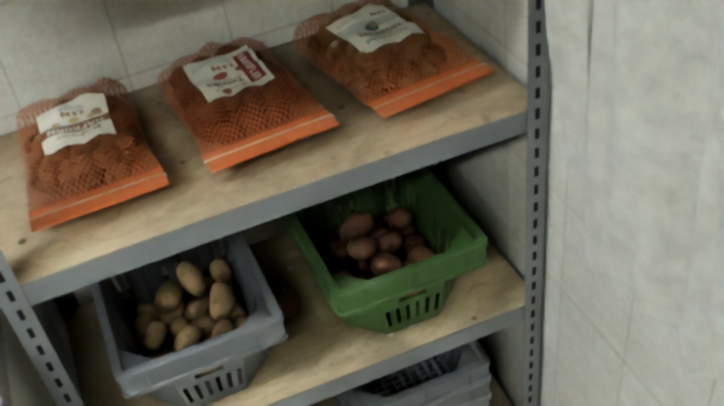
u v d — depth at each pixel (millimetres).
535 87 1303
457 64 1366
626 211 1097
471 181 1797
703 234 951
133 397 1430
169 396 1539
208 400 1552
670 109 943
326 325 1660
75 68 1472
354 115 1377
